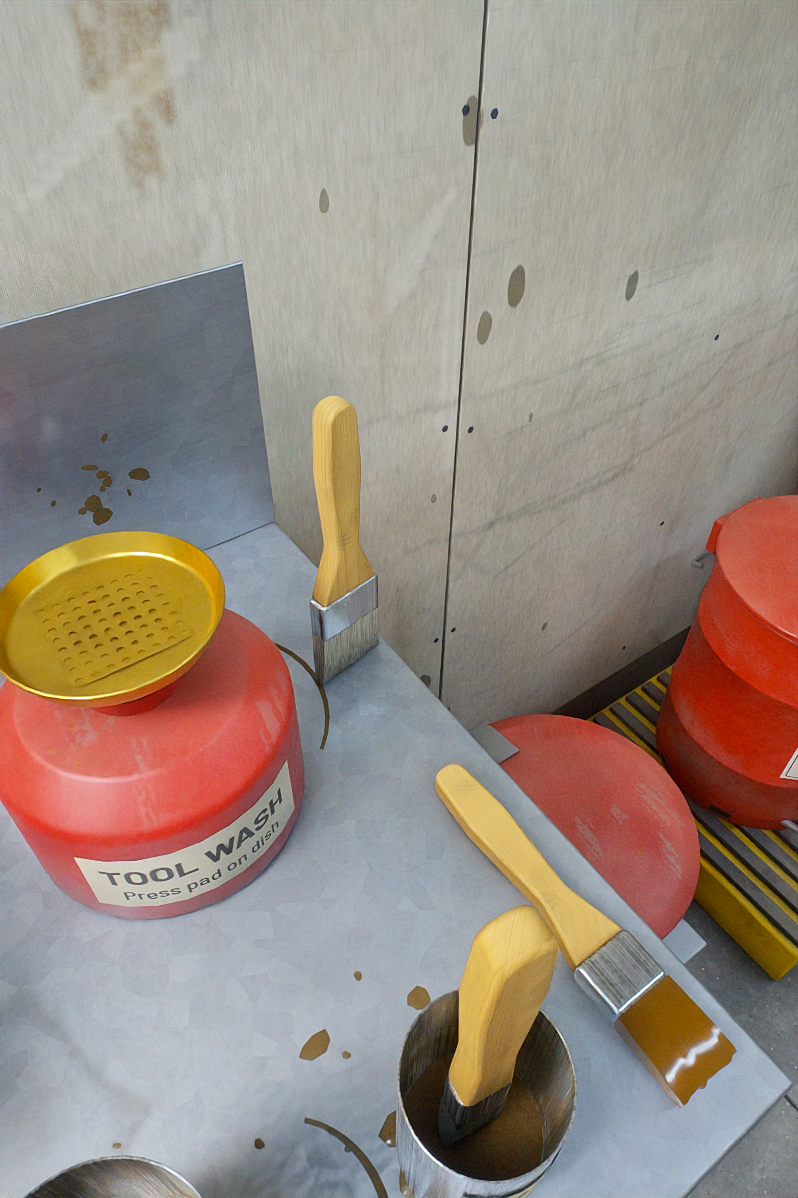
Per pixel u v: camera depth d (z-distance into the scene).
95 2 0.442
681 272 0.887
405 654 1.016
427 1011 0.328
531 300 0.777
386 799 0.505
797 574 1.041
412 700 0.560
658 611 1.406
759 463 1.294
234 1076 0.396
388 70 0.562
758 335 1.060
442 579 0.967
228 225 0.561
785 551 1.071
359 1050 0.405
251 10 0.490
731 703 1.126
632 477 1.085
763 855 1.240
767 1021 1.164
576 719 0.987
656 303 0.893
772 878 1.201
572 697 1.407
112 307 0.503
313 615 0.523
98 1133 0.378
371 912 0.455
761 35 0.747
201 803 0.398
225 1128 0.381
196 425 0.589
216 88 0.505
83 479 0.561
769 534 1.097
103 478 0.570
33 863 0.473
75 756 0.396
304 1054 0.403
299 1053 0.404
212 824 0.405
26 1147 0.374
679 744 1.268
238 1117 0.384
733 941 1.245
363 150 0.587
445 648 1.062
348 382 0.707
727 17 0.710
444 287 0.707
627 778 0.914
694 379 1.032
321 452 0.443
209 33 0.484
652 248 0.835
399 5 0.540
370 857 0.478
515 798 0.507
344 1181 0.366
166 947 0.440
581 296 0.815
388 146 0.597
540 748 0.940
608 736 0.962
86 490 0.568
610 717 1.421
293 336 0.646
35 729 0.407
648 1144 0.378
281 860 0.476
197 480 0.619
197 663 0.436
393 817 0.497
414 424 0.785
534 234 0.730
